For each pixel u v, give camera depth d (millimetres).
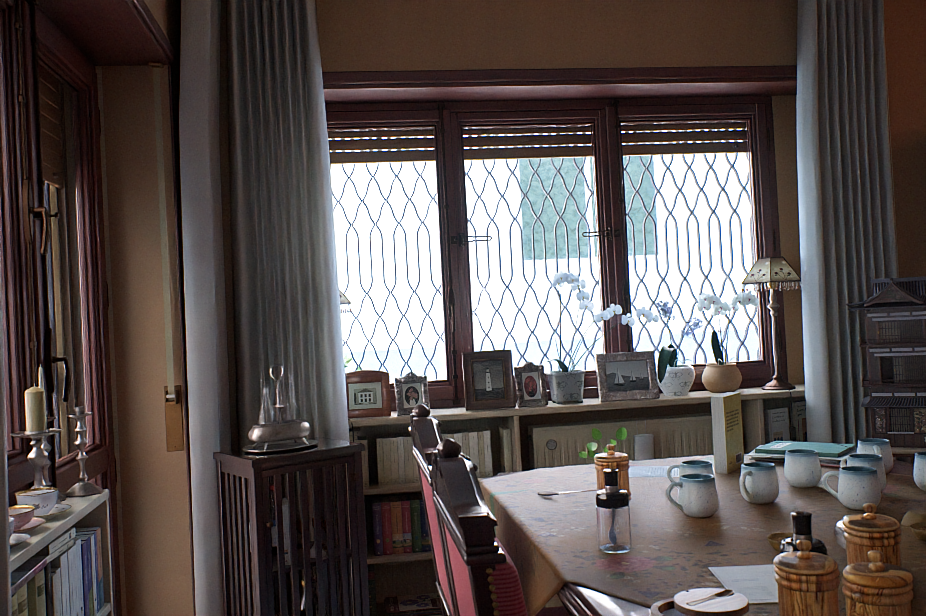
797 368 4180
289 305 3495
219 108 3598
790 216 4193
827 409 3803
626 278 4076
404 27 3709
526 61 3777
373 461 3932
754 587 1547
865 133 3843
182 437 3183
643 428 3890
